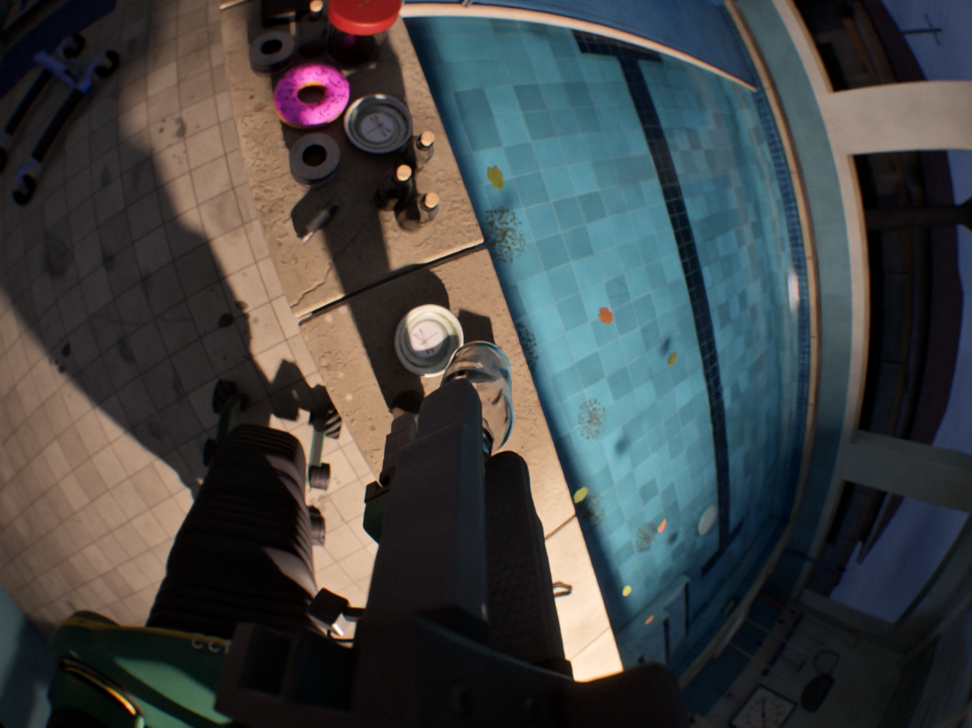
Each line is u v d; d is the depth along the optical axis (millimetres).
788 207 1582
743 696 2037
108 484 709
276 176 347
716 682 2383
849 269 1514
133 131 612
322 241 392
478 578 67
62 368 582
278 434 768
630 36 753
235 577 400
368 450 452
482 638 54
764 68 1223
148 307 795
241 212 936
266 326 1041
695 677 2578
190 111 733
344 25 263
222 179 873
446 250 477
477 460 103
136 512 778
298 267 381
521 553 112
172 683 142
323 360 411
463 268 491
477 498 89
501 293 527
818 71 1029
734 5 1084
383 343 448
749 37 1143
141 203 713
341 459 1223
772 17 1023
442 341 480
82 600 517
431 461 97
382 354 449
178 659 159
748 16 1148
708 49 1011
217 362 960
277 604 397
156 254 786
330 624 162
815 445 2171
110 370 722
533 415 582
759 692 1947
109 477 715
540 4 588
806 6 1972
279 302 1055
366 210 414
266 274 1019
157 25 483
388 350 453
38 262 452
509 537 120
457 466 90
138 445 797
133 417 785
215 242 904
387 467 254
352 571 1272
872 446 1672
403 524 81
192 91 710
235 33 256
